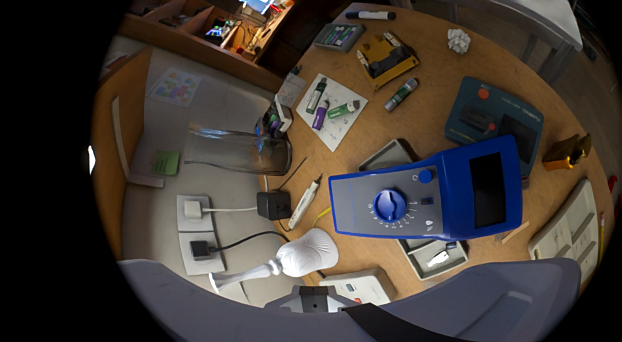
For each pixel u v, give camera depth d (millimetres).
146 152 109
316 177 245
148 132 126
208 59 497
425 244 136
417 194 116
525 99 103
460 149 102
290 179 282
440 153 111
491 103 114
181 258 84
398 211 120
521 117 94
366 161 185
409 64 182
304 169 264
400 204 120
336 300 55
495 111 111
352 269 183
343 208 153
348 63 253
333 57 279
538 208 78
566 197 52
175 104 247
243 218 266
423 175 108
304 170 264
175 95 256
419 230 110
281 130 303
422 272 132
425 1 982
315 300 57
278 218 240
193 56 410
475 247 112
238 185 319
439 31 172
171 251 74
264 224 299
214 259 139
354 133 220
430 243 131
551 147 78
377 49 213
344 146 226
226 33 621
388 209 120
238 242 199
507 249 89
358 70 238
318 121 245
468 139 124
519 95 108
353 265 184
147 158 108
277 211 245
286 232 271
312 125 247
